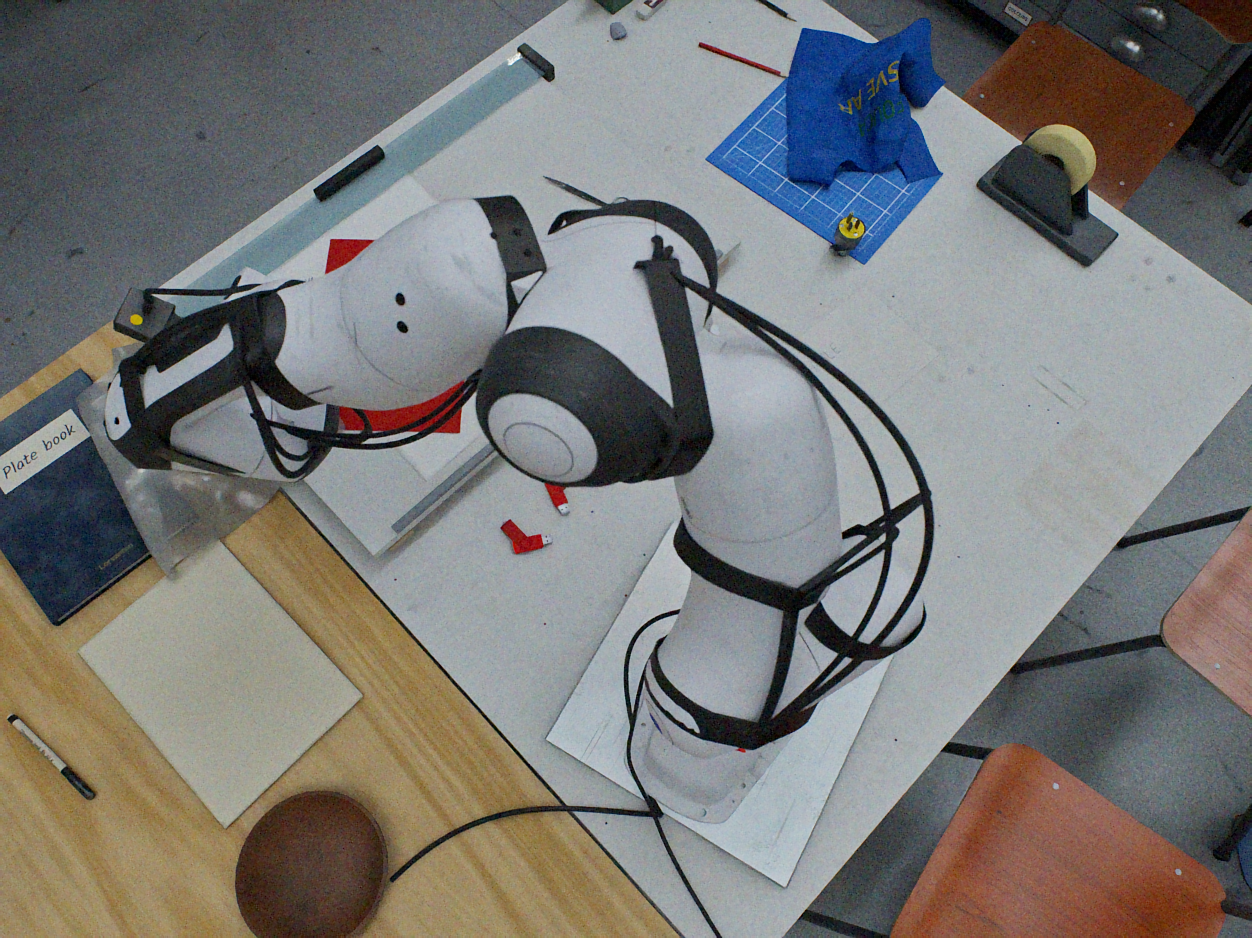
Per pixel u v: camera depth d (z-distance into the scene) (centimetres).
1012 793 128.5
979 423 117.0
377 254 53.5
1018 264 126.0
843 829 98.9
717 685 64.4
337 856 93.6
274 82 231.4
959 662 105.7
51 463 111.7
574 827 98.6
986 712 175.9
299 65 233.6
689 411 49.3
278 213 122.6
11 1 240.4
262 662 104.3
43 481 110.8
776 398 49.7
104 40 235.8
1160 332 122.3
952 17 242.5
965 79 234.6
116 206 216.8
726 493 52.8
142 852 97.2
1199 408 118.2
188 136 224.7
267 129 225.8
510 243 51.7
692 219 55.8
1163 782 171.6
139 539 108.3
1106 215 129.3
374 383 57.9
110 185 219.0
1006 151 133.3
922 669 105.4
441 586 108.3
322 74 232.6
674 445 48.8
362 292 54.0
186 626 105.7
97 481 110.9
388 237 53.5
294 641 105.2
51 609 105.0
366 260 54.3
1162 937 121.9
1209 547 188.8
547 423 45.9
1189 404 118.4
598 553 110.0
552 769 100.8
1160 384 119.4
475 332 52.6
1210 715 176.2
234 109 228.0
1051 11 218.3
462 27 239.0
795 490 52.7
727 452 50.9
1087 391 118.9
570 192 124.1
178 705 102.4
